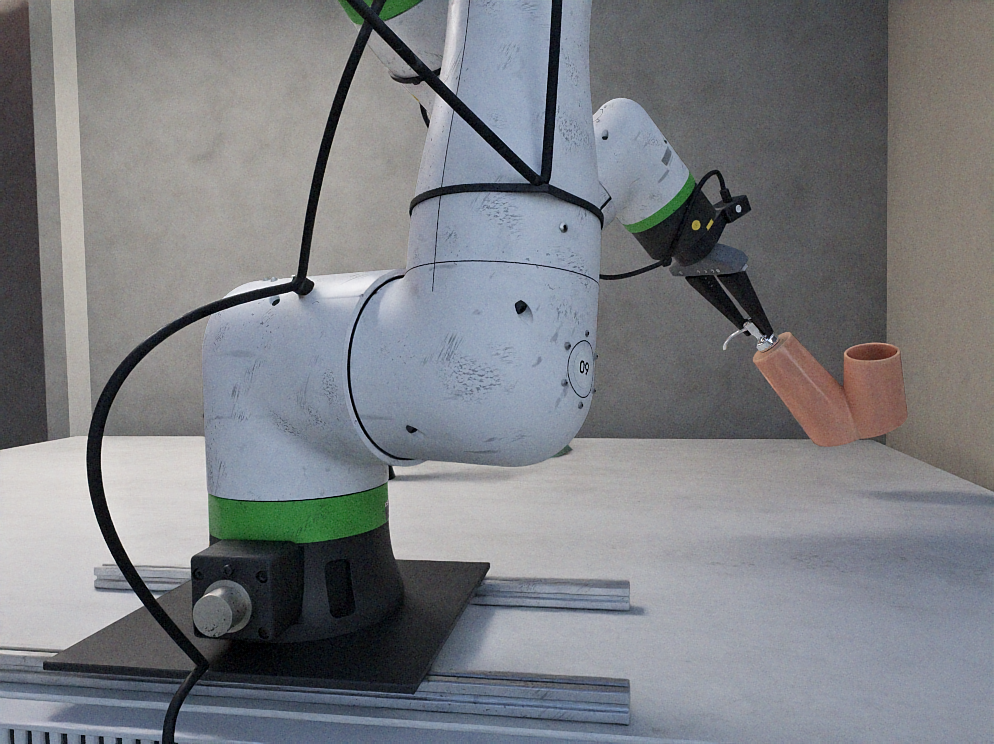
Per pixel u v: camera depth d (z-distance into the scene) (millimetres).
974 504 1011
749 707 474
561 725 456
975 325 1263
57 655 507
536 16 461
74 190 2076
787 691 494
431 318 445
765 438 1776
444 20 670
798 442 1609
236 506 534
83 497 1165
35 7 2071
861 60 1699
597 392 1842
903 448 1613
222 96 1983
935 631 588
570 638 587
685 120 1774
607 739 444
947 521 924
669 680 513
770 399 1770
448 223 446
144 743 462
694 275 1032
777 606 648
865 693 489
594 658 550
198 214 2012
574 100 466
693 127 1772
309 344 489
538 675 478
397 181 1908
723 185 1012
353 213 1934
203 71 1990
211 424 546
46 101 2079
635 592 689
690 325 1795
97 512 371
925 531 880
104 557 834
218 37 1978
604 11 1796
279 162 1963
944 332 1391
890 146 1678
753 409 1778
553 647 571
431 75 393
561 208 446
